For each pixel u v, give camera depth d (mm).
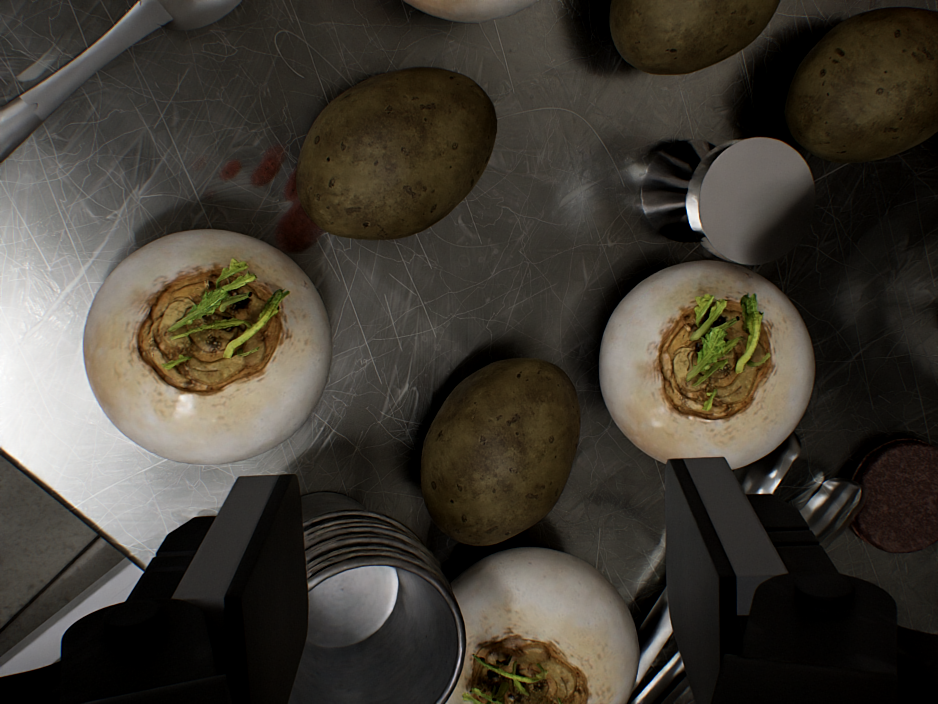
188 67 584
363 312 626
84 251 586
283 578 145
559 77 632
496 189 634
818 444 711
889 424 722
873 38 614
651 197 639
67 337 591
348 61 603
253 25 588
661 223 643
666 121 652
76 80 565
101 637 113
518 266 644
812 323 697
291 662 149
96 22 570
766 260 587
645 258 663
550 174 640
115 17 572
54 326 588
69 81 564
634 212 656
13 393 589
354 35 601
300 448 630
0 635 1462
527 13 622
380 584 595
